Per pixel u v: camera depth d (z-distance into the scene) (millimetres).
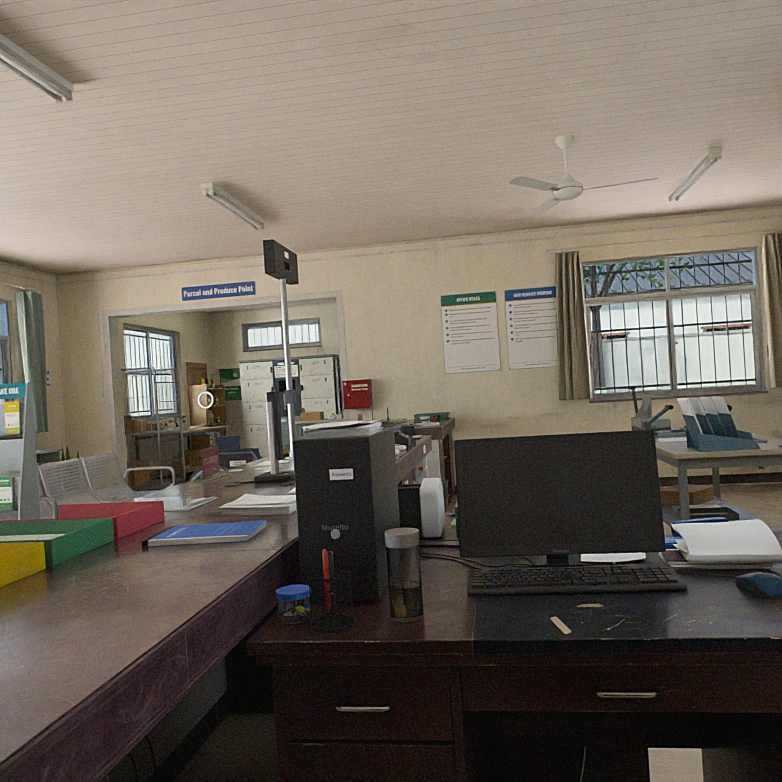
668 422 5083
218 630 1190
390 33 3286
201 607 1149
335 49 3405
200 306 8219
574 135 4817
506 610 1378
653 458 1582
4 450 4535
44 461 7490
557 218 7253
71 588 1326
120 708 882
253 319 12919
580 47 3544
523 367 7663
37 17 2967
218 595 1214
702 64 3829
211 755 2382
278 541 1639
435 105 4156
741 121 4750
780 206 7251
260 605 1396
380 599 1504
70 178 5046
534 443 1626
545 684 1256
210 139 4468
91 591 1295
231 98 3882
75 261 7859
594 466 1598
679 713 1862
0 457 4540
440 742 1297
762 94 4303
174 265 8261
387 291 7888
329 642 1269
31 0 2843
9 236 6576
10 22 2992
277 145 4649
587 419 7576
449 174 5521
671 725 1865
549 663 1222
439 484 2122
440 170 5404
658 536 1555
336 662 1279
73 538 1609
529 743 1922
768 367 7294
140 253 7660
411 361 7857
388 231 7358
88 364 8449
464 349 7757
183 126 4231
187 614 1116
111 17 3003
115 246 7254
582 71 3822
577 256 7488
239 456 6655
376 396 7922
